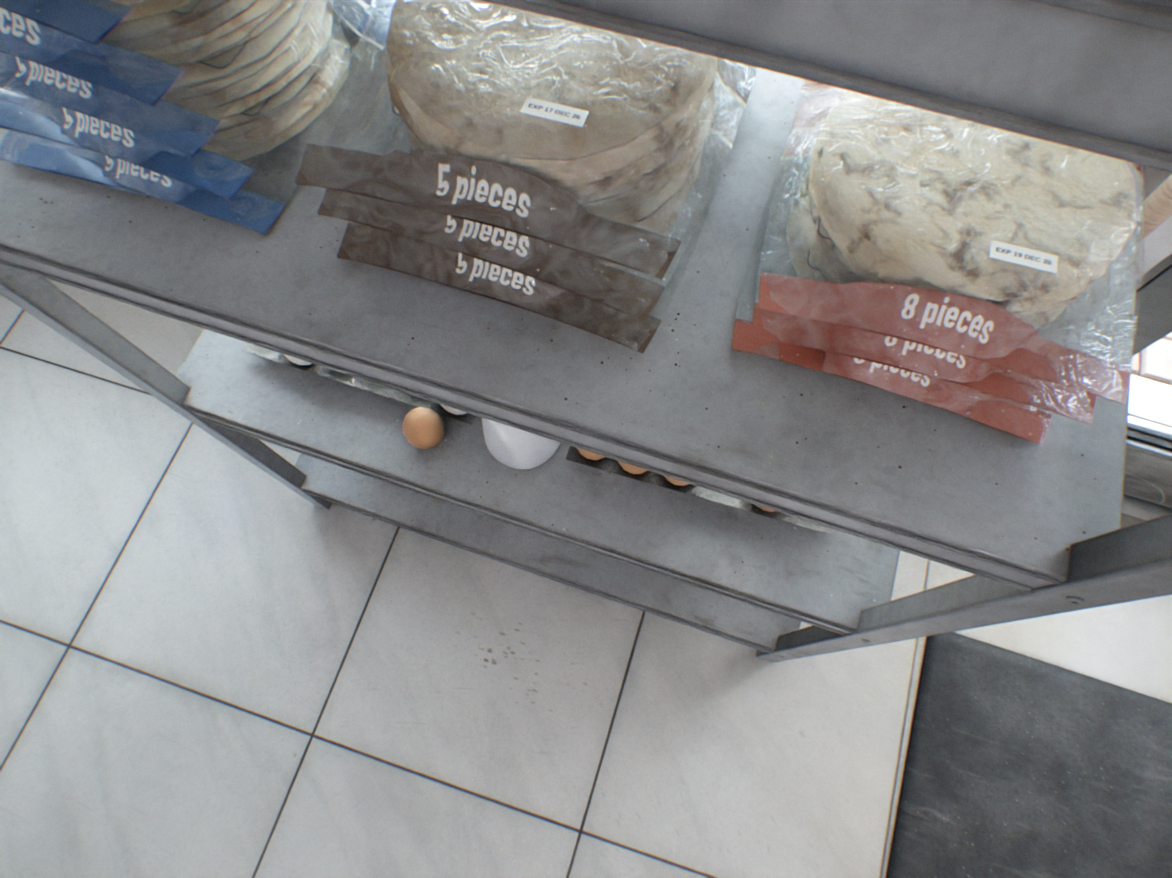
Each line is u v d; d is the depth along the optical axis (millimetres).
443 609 1151
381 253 439
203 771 1062
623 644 1132
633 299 388
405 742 1079
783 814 1044
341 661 1121
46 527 1198
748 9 142
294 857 1022
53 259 450
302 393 776
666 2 147
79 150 469
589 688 1108
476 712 1095
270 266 447
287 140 485
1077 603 389
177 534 1194
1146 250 693
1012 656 1120
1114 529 387
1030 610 437
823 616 691
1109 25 123
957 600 496
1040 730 1080
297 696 1102
